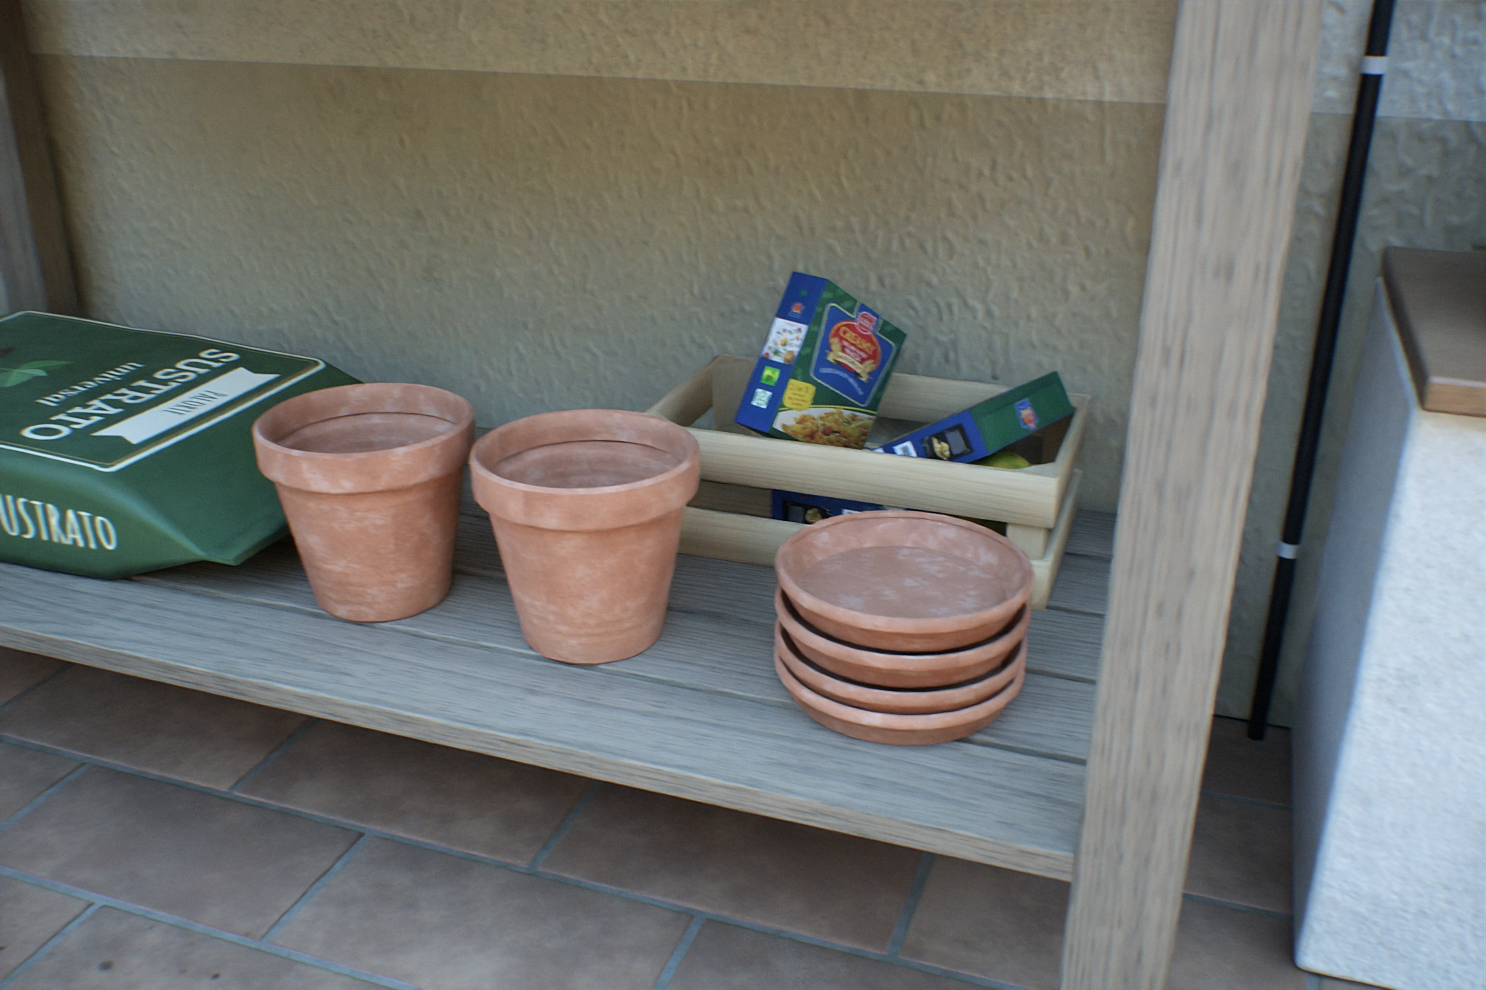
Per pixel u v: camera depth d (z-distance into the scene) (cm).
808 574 94.3
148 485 106.6
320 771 120.1
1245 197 61.7
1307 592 121.7
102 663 100.3
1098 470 124.1
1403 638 86.0
